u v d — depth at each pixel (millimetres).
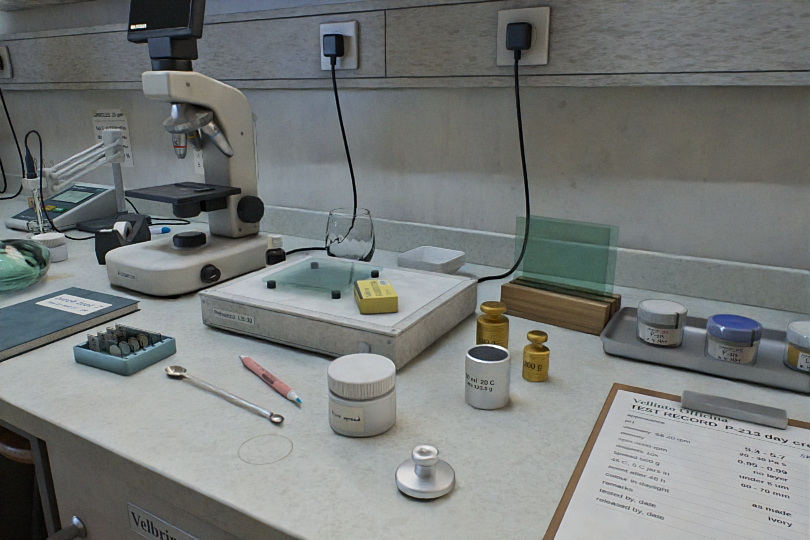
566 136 1016
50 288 990
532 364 662
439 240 1145
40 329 782
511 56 977
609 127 977
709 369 677
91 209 1440
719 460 517
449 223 1169
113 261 964
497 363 596
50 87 1656
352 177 1190
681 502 465
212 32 1307
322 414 602
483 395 605
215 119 1013
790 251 888
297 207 1359
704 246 946
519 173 1073
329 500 476
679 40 858
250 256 1038
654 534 431
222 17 1283
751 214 903
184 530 570
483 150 1098
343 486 493
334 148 1268
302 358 728
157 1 931
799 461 515
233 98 1024
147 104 1536
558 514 453
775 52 804
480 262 1112
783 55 801
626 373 687
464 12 1010
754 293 891
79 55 1559
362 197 1261
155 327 825
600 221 1020
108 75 1519
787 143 859
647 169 962
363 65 1133
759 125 871
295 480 500
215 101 995
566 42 937
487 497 479
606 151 988
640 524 441
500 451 540
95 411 609
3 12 1765
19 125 1861
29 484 1344
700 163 922
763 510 456
